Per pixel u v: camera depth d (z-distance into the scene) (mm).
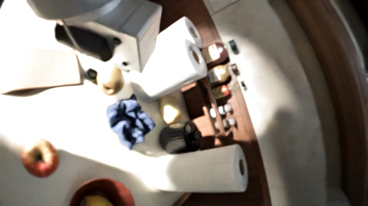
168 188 356
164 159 407
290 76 454
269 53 488
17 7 139
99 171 267
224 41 579
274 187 488
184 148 412
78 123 264
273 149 496
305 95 428
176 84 393
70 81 267
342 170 327
